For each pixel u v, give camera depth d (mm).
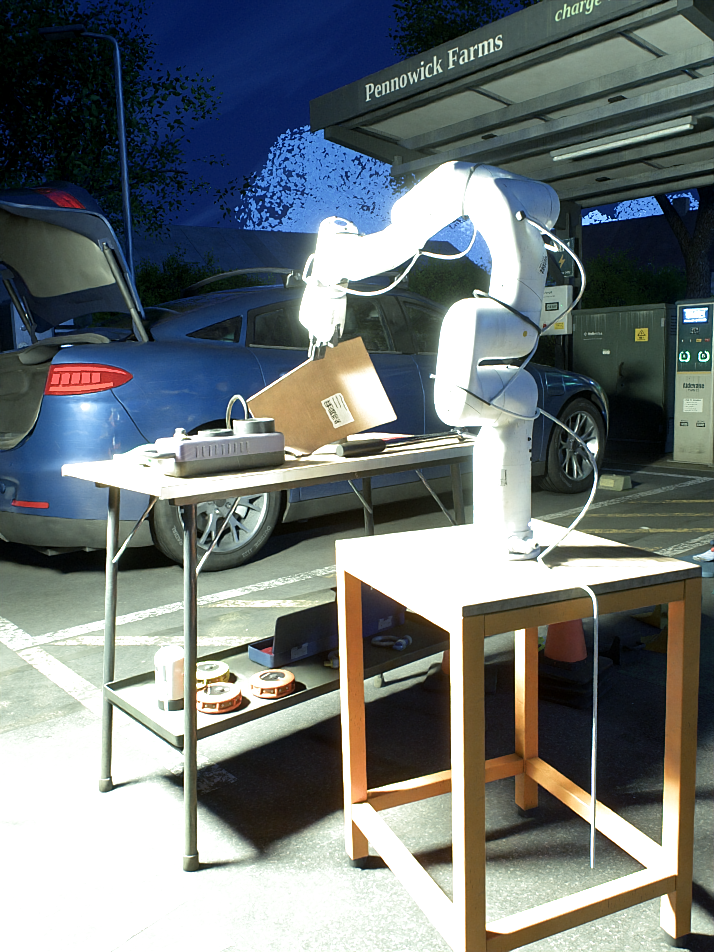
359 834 1557
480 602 1100
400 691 2391
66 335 4314
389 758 1992
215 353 3792
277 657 1959
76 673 2601
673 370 7738
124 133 8467
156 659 1731
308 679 1887
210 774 1937
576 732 2101
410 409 4526
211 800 1824
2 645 2889
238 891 1507
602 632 2846
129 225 8586
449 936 1204
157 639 2902
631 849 1408
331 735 2123
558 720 2172
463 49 5209
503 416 1302
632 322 7799
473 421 1283
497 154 7142
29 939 1396
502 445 1307
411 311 16900
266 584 3579
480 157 7288
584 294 21534
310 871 1560
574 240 8604
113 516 1800
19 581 3753
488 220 1227
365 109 5961
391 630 2210
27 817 1776
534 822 1702
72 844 1669
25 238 4348
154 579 3720
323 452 1894
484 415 1281
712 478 6163
